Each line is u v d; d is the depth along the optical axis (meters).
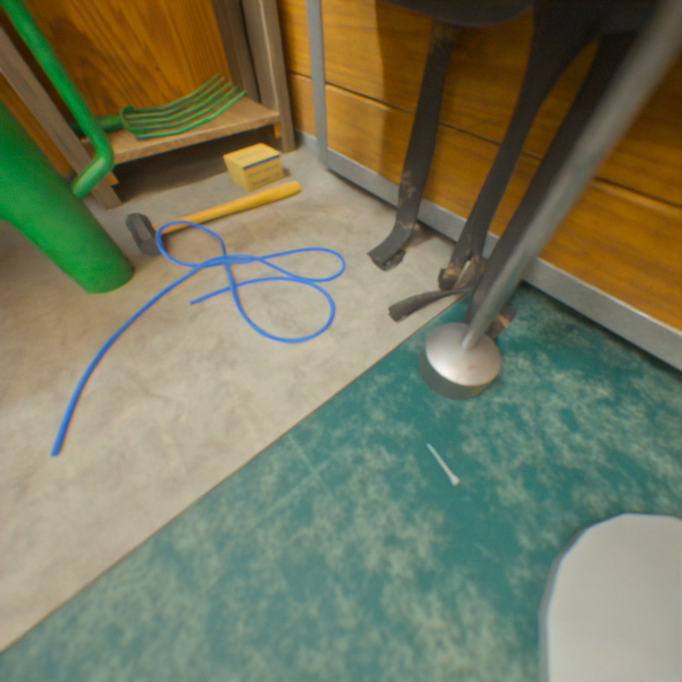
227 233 0.586
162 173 0.744
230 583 0.260
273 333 0.432
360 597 0.255
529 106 0.261
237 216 0.624
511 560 0.271
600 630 0.223
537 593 0.257
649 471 0.320
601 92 0.261
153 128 0.649
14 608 0.248
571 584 0.248
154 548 0.274
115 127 0.640
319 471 0.317
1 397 0.366
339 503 0.298
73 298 0.472
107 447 0.330
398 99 0.476
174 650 0.234
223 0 0.674
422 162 0.457
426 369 0.363
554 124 0.340
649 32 0.128
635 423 0.353
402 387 0.380
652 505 0.300
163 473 0.314
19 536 0.279
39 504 0.295
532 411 0.361
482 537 0.282
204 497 0.301
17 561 0.267
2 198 0.342
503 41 0.336
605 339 0.431
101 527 0.284
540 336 0.433
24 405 0.360
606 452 0.332
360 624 0.244
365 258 0.541
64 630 0.241
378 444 0.335
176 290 0.485
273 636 0.240
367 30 0.455
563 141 0.296
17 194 0.344
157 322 0.442
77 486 0.305
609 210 0.341
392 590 0.258
